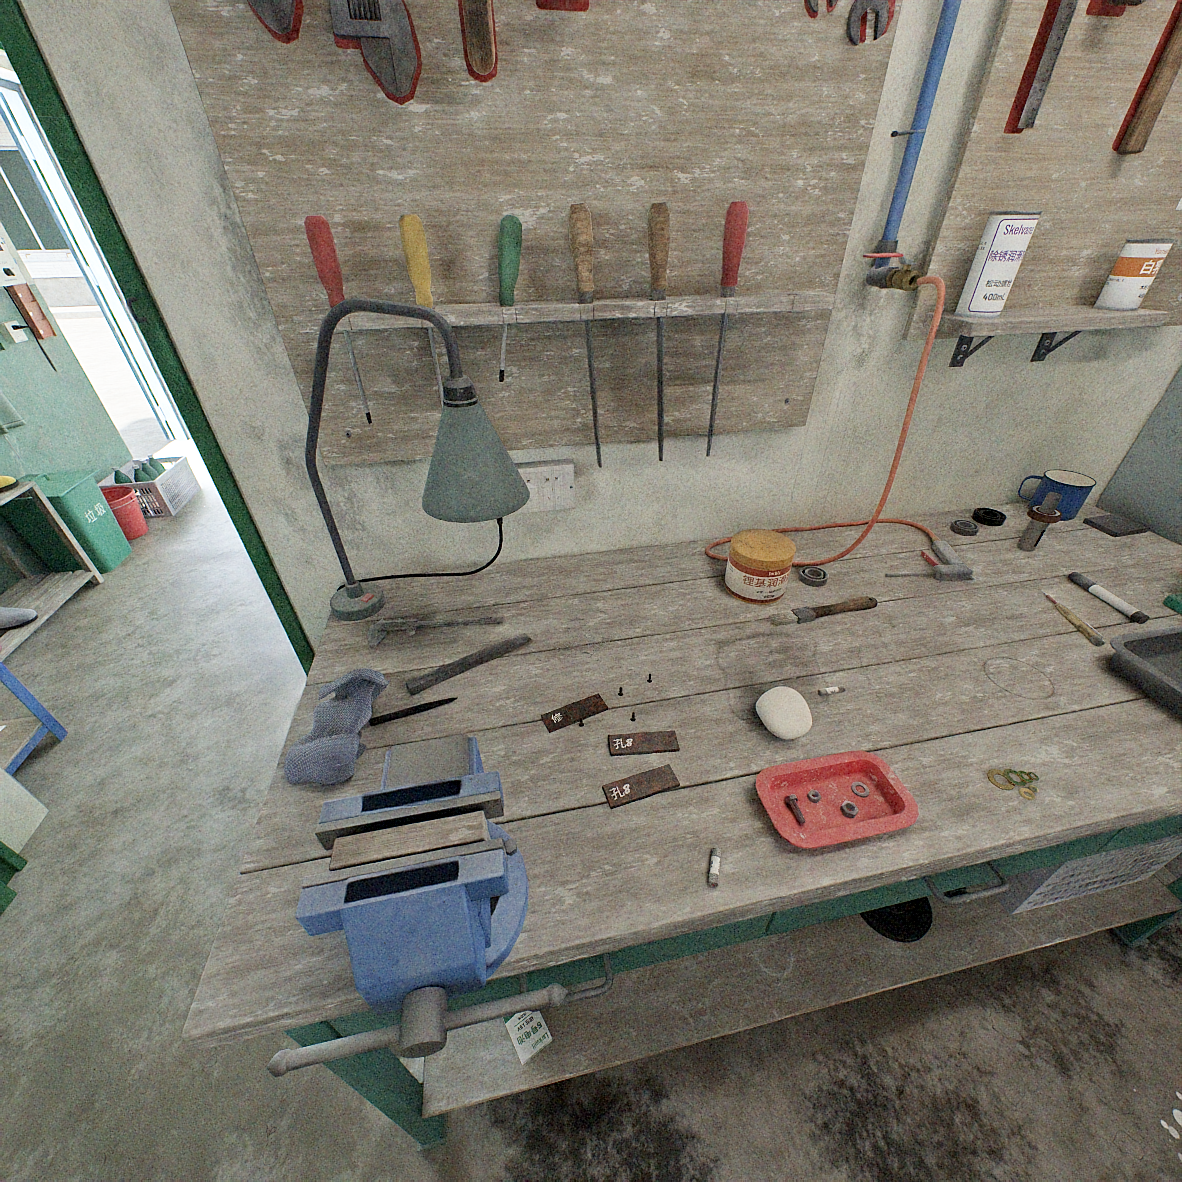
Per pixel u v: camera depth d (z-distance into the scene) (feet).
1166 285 3.121
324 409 2.586
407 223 2.099
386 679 2.548
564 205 2.304
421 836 1.365
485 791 1.457
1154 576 3.190
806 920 2.175
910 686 2.468
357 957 1.235
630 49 2.057
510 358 2.623
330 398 2.563
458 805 1.421
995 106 2.415
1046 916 3.480
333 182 2.107
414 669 2.611
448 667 2.524
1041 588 3.102
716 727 2.283
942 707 2.360
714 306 2.491
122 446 10.240
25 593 7.504
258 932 1.642
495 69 2.012
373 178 2.125
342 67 1.929
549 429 2.873
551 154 2.194
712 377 2.888
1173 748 2.165
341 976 1.544
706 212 2.428
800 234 2.562
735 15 2.061
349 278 2.301
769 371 2.934
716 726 2.287
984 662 2.595
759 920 2.065
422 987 1.308
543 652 2.694
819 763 2.031
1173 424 3.700
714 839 1.871
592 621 2.897
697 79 2.149
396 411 2.659
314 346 2.423
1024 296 2.981
